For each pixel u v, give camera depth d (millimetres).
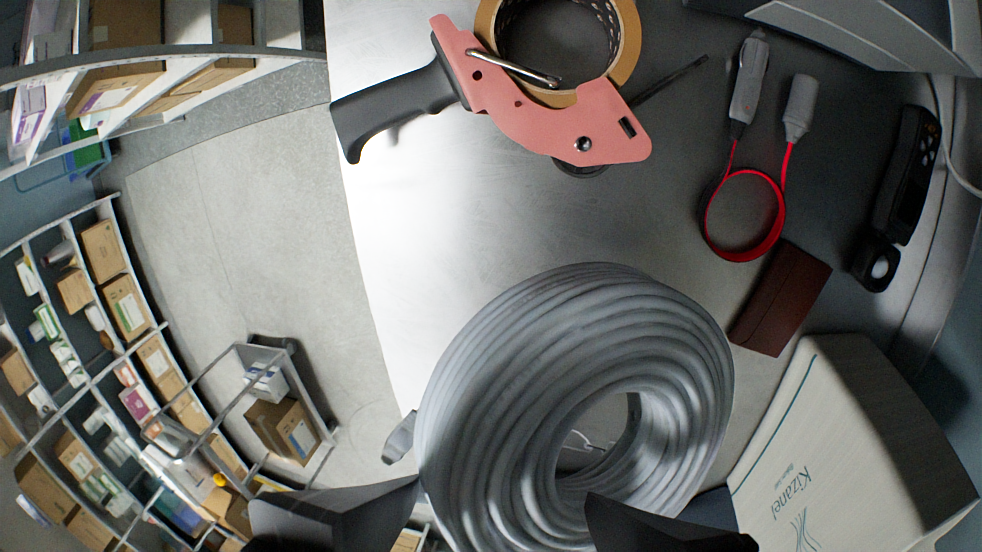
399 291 343
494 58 171
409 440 156
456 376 126
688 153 229
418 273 328
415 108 214
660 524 91
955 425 122
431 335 361
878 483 123
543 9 202
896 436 134
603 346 124
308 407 1801
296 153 1234
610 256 282
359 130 227
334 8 222
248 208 1413
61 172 1225
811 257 225
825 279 228
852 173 190
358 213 311
